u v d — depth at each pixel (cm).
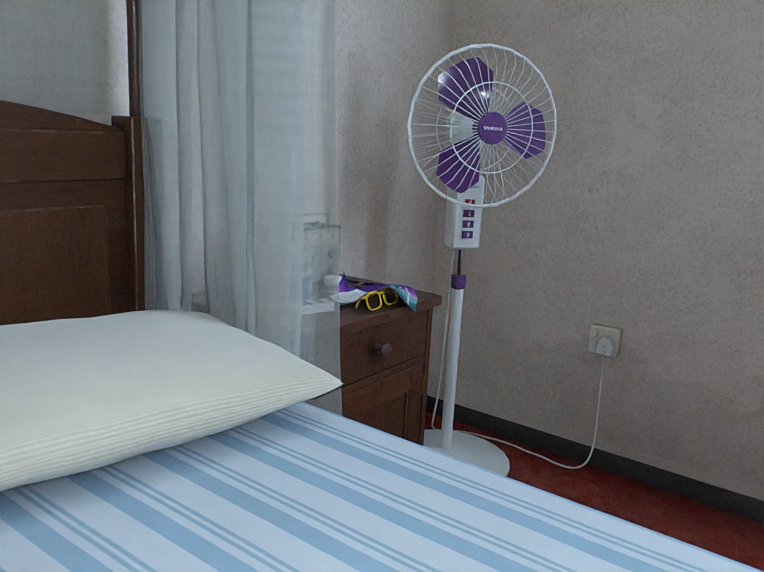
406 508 78.0
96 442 76.5
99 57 123.1
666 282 193.1
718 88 178.2
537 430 223.7
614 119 195.2
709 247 185.0
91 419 76.6
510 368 227.0
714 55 177.6
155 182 122.0
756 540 178.3
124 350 88.1
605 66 194.6
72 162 120.5
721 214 182.1
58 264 122.2
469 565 68.2
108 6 128.0
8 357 83.2
